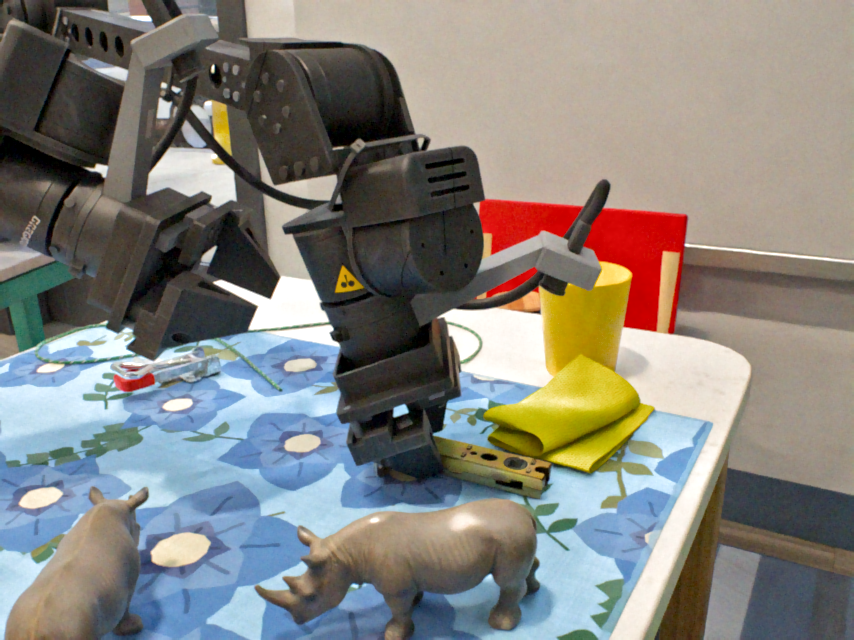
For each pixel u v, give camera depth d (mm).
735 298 1152
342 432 539
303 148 407
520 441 496
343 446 519
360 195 390
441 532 334
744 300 1146
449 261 393
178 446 525
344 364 469
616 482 465
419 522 337
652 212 1057
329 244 422
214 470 493
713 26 1016
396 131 456
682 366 633
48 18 637
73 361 675
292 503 453
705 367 629
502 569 335
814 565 1144
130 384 593
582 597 367
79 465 503
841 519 1166
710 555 697
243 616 361
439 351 449
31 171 414
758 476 1215
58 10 615
